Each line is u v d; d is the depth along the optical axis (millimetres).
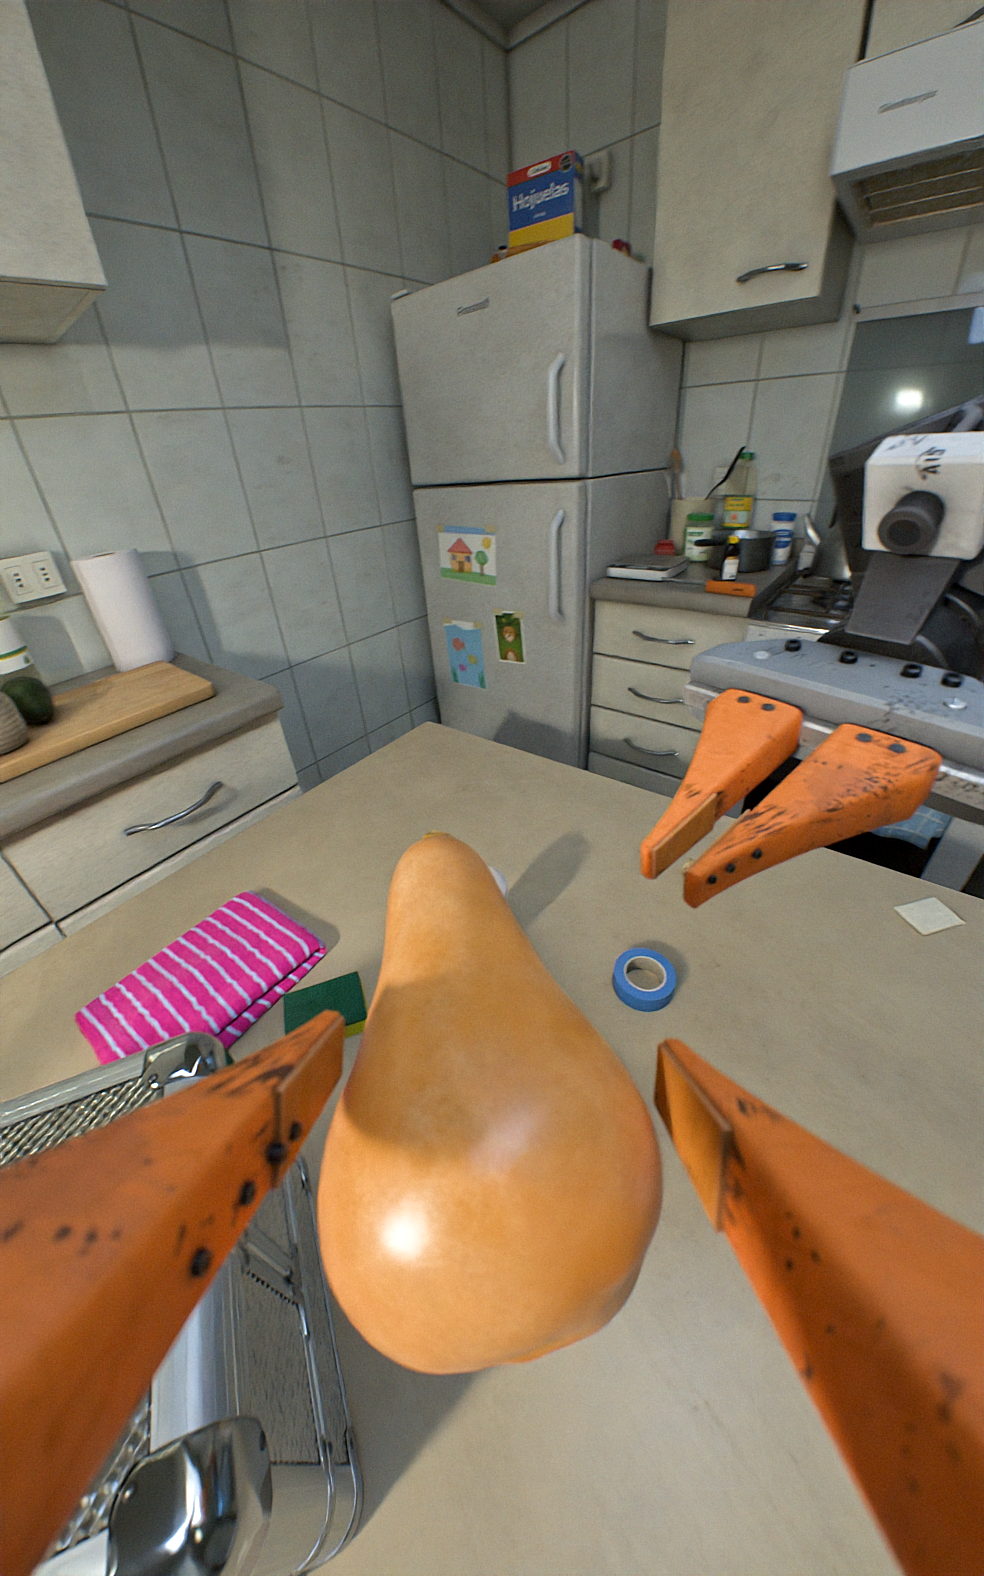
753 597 1065
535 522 1227
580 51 1162
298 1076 76
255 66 865
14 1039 493
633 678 1341
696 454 1469
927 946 506
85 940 606
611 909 593
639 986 504
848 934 530
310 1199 360
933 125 656
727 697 189
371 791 846
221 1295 188
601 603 1299
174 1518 134
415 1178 72
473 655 1571
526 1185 69
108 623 904
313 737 1493
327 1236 77
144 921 628
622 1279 73
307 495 1250
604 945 550
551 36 1180
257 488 1149
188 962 541
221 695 809
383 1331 68
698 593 1118
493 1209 68
